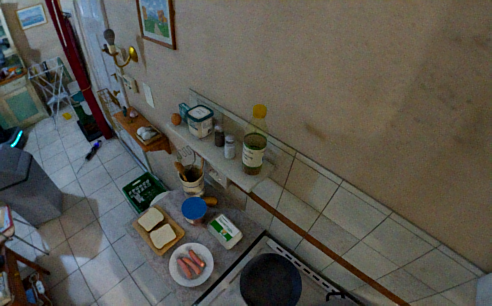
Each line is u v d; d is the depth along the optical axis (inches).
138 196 75.51
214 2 19.96
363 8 11.91
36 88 108.56
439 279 16.71
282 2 15.48
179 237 34.19
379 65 13.23
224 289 29.31
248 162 23.31
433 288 17.68
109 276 56.26
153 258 31.42
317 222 26.41
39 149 91.93
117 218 71.71
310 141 21.22
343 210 22.20
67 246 60.15
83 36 64.68
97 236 65.22
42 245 57.99
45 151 91.38
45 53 104.07
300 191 25.69
